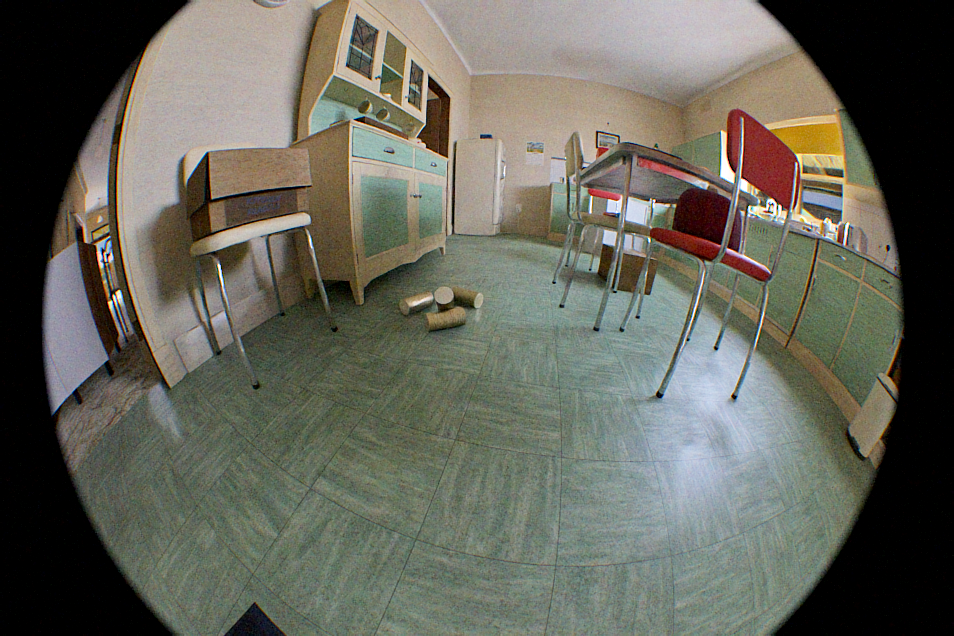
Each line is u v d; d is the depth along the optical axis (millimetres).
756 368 640
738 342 865
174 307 444
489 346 821
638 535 260
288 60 473
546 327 955
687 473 345
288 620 95
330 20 413
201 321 581
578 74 2340
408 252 1474
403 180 1234
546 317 1037
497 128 3224
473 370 704
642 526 274
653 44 975
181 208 382
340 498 333
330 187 853
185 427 327
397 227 1298
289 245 1012
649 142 2627
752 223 1097
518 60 2258
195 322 552
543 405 581
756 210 1184
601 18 905
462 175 3033
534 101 2842
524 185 3603
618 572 209
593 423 520
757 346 820
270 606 102
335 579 195
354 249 976
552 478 400
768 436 329
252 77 373
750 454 312
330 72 606
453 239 3013
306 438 437
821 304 414
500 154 2800
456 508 348
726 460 333
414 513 333
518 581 228
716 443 388
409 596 198
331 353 739
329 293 1242
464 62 2385
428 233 1725
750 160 227
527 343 844
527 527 314
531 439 489
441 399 595
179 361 474
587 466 416
